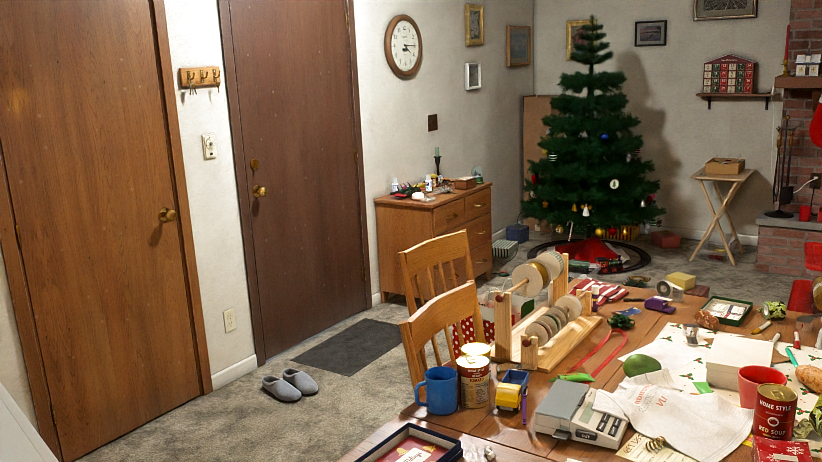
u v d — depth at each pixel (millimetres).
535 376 1836
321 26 3838
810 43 4567
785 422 1444
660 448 1478
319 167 3950
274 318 3776
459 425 1612
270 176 3638
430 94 4827
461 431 1588
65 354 2787
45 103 2612
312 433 3023
